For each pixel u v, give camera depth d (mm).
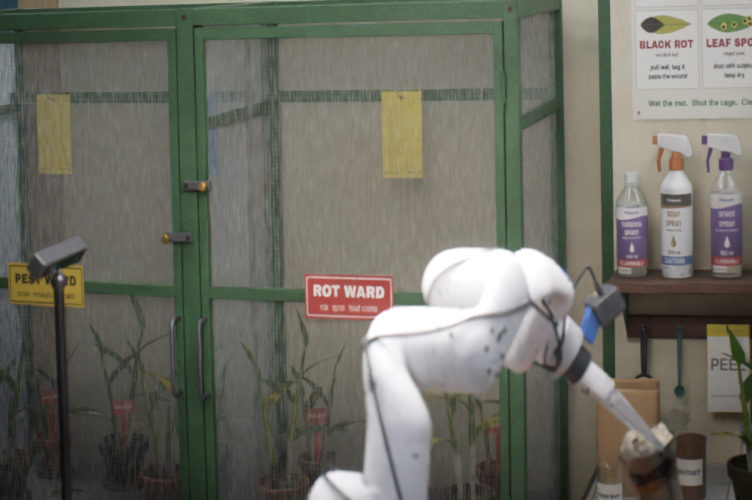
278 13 3293
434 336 1994
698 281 3419
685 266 3457
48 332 4100
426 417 1958
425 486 1944
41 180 4096
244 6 3649
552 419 3550
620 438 3354
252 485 3686
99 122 4052
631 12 3586
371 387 1970
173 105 3367
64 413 2584
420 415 1950
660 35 3567
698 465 3293
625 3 3592
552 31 3636
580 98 3680
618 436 3355
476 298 2072
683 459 3300
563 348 2394
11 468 3520
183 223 3366
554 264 2323
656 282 3432
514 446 3159
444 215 3737
